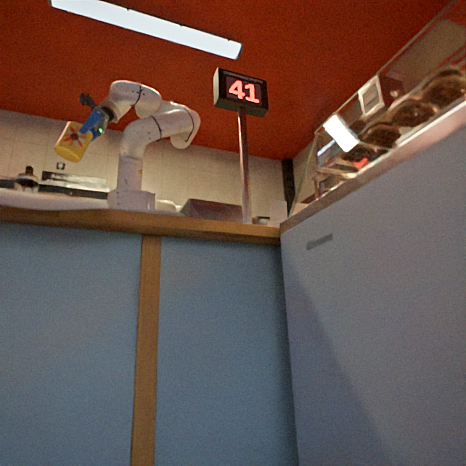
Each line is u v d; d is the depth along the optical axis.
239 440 1.005
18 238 0.956
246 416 1.033
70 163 3.744
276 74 3.293
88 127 1.084
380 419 0.690
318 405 0.873
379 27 2.834
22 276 0.931
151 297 1.027
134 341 0.983
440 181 0.616
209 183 4.311
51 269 0.962
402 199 0.689
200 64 3.149
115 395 0.924
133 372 0.958
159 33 2.753
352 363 0.776
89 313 0.963
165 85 3.388
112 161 3.929
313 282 0.939
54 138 3.764
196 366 1.025
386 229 0.720
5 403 0.834
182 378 1.000
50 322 0.921
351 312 0.793
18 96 3.474
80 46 2.924
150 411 0.933
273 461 1.021
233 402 1.032
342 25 2.805
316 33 2.870
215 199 4.272
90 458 0.862
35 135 3.698
